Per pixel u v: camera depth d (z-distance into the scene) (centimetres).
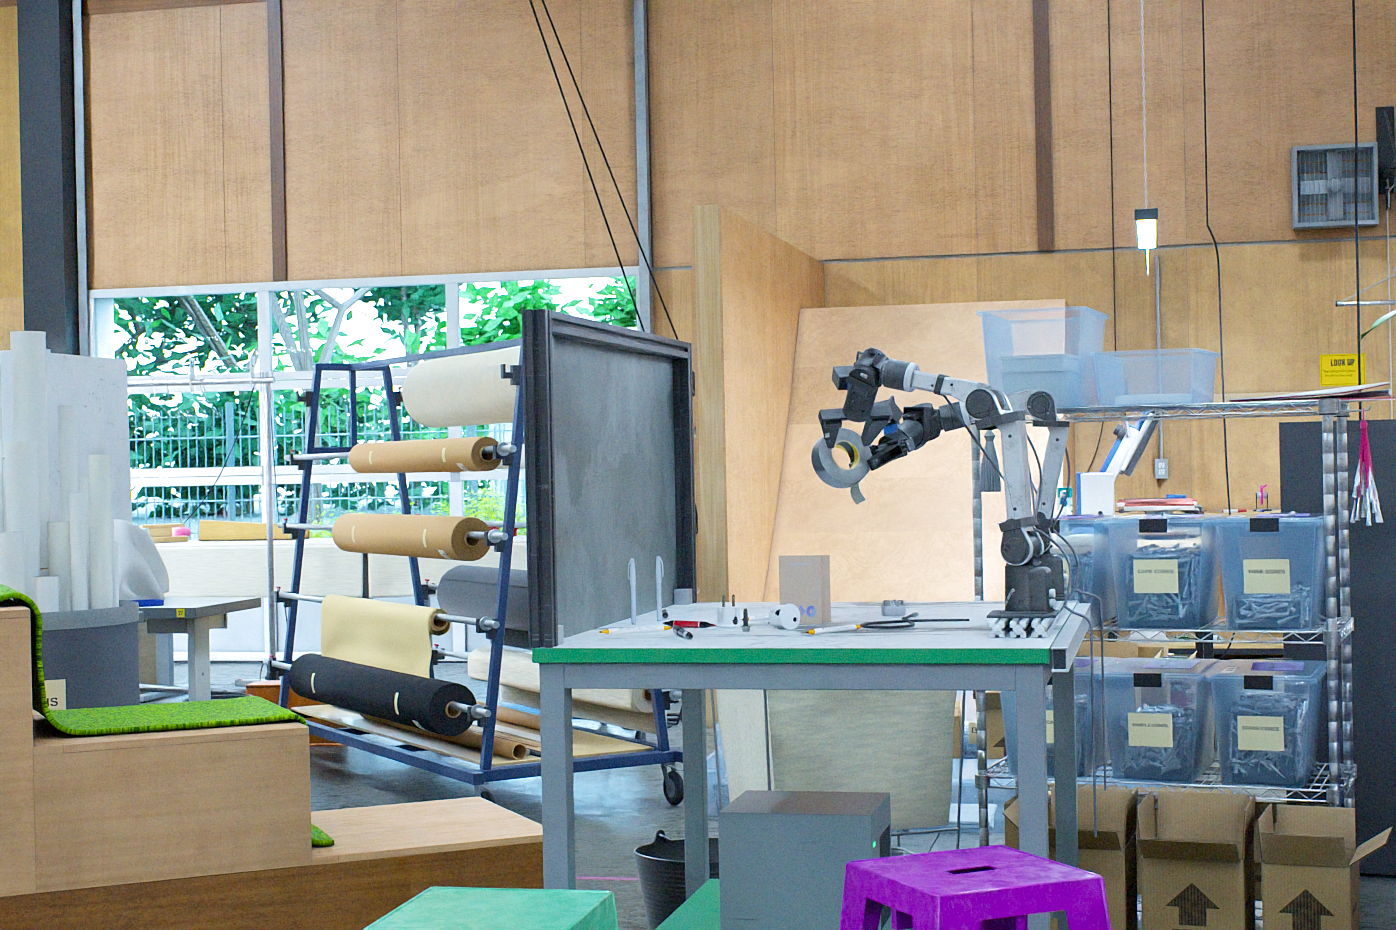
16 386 546.8
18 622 422.1
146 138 1328.2
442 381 836.4
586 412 410.6
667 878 513.1
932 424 432.0
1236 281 1174.6
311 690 813.2
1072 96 1194.9
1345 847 487.3
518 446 702.5
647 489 457.4
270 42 1306.2
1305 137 1165.6
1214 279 1177.4
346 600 805.6
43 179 1317.4
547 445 371.6
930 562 1015.7
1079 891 291.3
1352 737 533.4
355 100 1295.5
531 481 372.3
